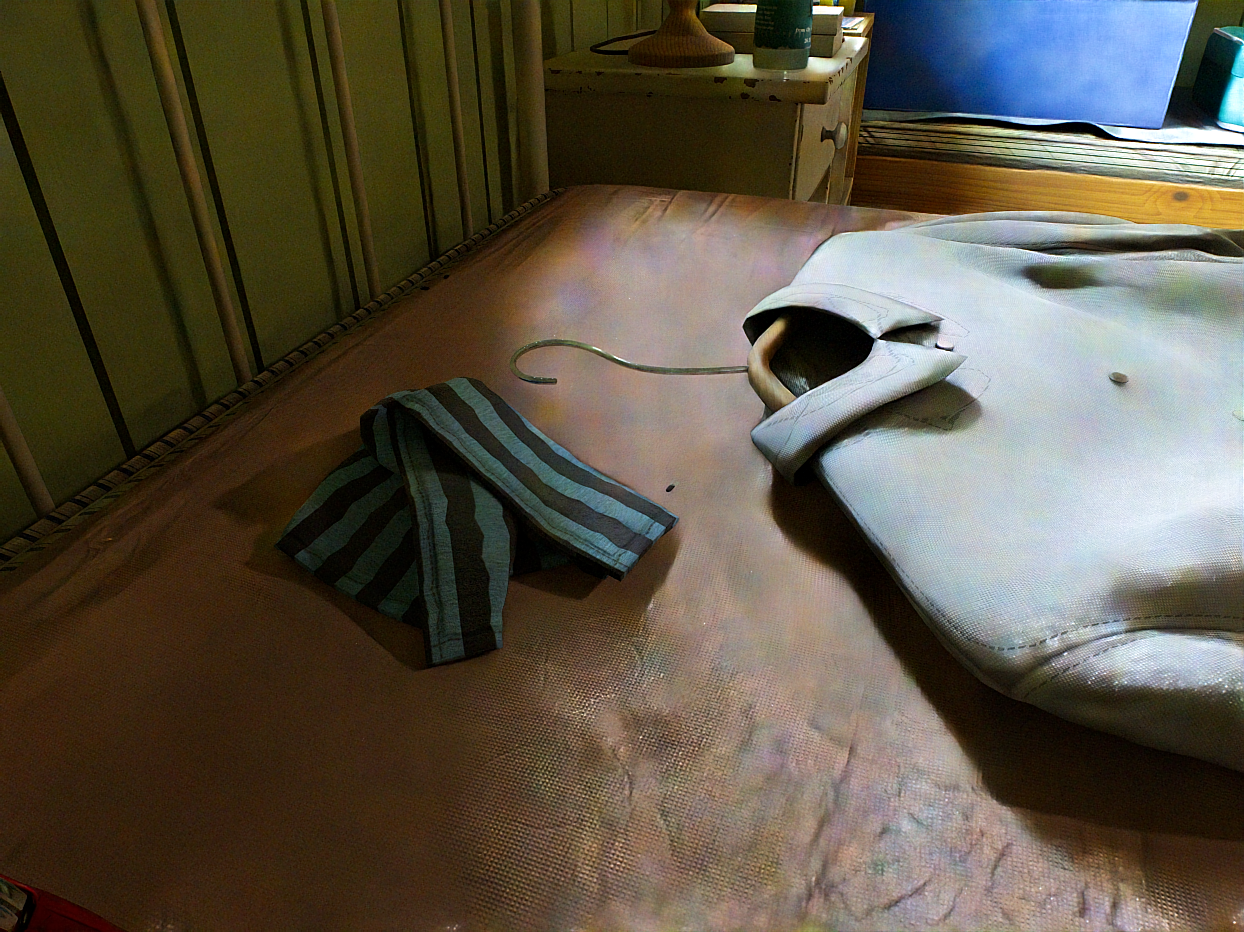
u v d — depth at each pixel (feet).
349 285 2.498
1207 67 5.915
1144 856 0.810
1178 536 0.991
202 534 1.265
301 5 2.117
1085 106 5.507
